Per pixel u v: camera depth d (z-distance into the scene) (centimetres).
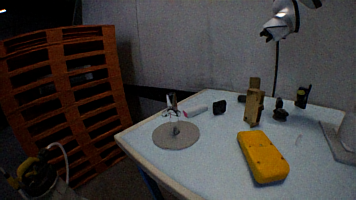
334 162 11.0
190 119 39.4
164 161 23.0
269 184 14.1
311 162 14.2
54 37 55.0
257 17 43.9
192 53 76.7
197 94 65.6
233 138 27.7
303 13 17.4
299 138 19.0
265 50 48.2
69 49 81.3
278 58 45.7
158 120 40.5
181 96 93.2
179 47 81.5
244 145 21.5
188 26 70.6
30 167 29.3
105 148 110.4
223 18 55.1
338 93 27.3
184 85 91.0
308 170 13.1
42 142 68.9
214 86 75.1
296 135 23.1
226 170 19.1
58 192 38.3
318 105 36.6
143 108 146.0
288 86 46.0
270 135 25.9
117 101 116.5
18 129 39.5
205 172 19.5
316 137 19.7
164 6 75.3
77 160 86.1
